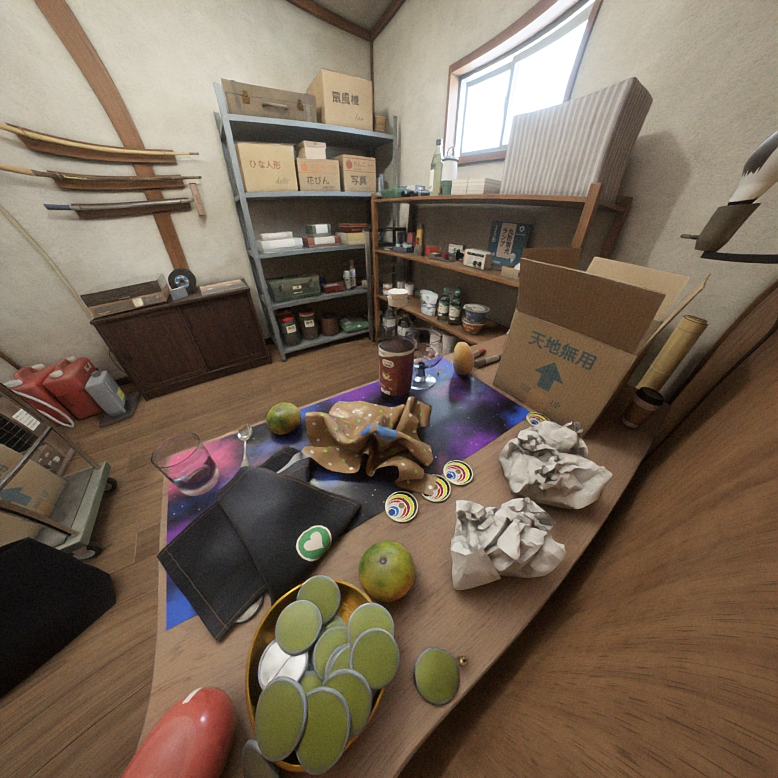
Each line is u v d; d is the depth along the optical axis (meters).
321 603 0.279
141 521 1.065
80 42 1.118
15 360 1.509
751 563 0.140
